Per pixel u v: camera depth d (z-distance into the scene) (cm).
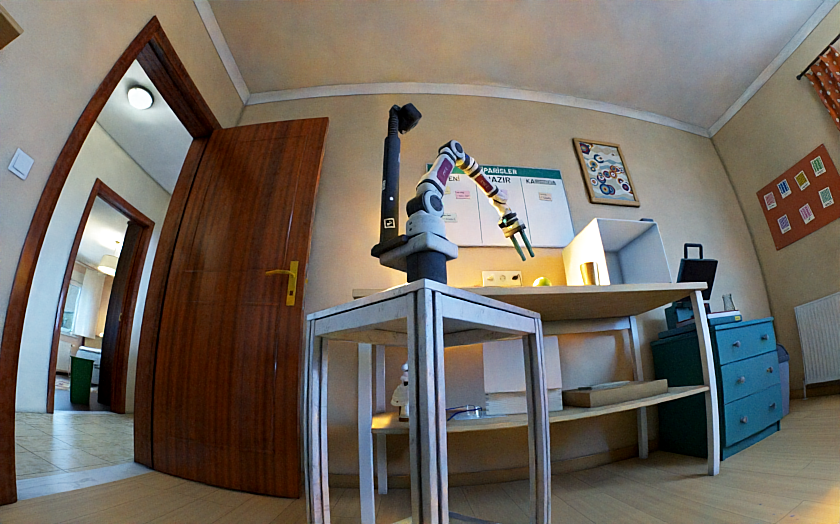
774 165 167.2
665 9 135.0
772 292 179.8
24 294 54.7
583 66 193.9
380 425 100.1
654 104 218.1
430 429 42.2
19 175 49.5
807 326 136.2
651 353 166.3
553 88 217.2
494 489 132.0
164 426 117.8
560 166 204.6
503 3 153.4
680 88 195.5
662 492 91.6
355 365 157.3
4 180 44.0
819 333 124.8
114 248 440.3
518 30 171.5
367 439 92.1
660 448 145.6
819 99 108.4
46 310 147.0
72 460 81.9
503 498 119.4
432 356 46.1
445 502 40.5
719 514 60.2
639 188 204.7
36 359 131.4
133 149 233.1
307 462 61.8
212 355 131.4
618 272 175.6
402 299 51.5
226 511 90.0
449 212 186.2
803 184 140.5
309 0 145.0
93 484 71.0
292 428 124.4
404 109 99.9
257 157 167.6
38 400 126.0
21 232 53.5
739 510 56.8
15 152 46.3
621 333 169.4
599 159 207.9
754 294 184.2
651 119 231.1
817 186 127.7
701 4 121.8
